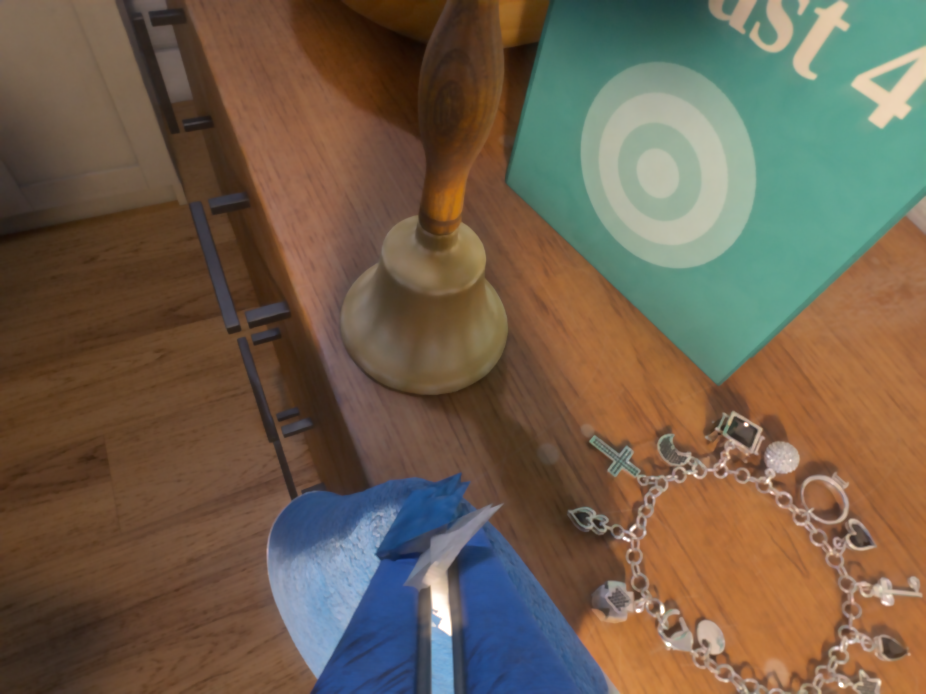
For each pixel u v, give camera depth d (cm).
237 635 89.9
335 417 35.2
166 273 122.8
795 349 31.3
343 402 26.0
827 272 21.9
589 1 24.3
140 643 87.5
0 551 91.1
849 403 30.0
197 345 115.0
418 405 26.4
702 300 27.4
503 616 7.0
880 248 36.8
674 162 24.9
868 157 19.0
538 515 24.5
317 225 31.1
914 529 26.7
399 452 25.1
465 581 7.6
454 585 7.6
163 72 143.1
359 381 26.6
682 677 22.0
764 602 23.9
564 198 31.4
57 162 111.1
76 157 112.0
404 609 7.2
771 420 28.7
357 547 11.7
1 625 86.0
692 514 25.5
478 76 16.6
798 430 28.6
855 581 24.4
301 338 40.8
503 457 25.7
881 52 17.3
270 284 55.1
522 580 10.0
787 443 26.6
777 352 31.1
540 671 6.2
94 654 85.9
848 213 20.3
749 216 23.4
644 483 25.7
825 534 25.4
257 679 87.3
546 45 27.3
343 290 29.1
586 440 26.7
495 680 6.1
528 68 41.6
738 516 25.8
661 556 24.3
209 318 118.6
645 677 21.8
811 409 29.4
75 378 107.9
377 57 39.7
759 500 26.3
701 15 21.0
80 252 122.5
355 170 33.7
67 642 86.2
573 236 32.3
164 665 86.5
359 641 6.7
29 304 114.4
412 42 41.3
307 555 15.2
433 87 17.1
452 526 7.9
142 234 127.2
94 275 120.0
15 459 98.7
